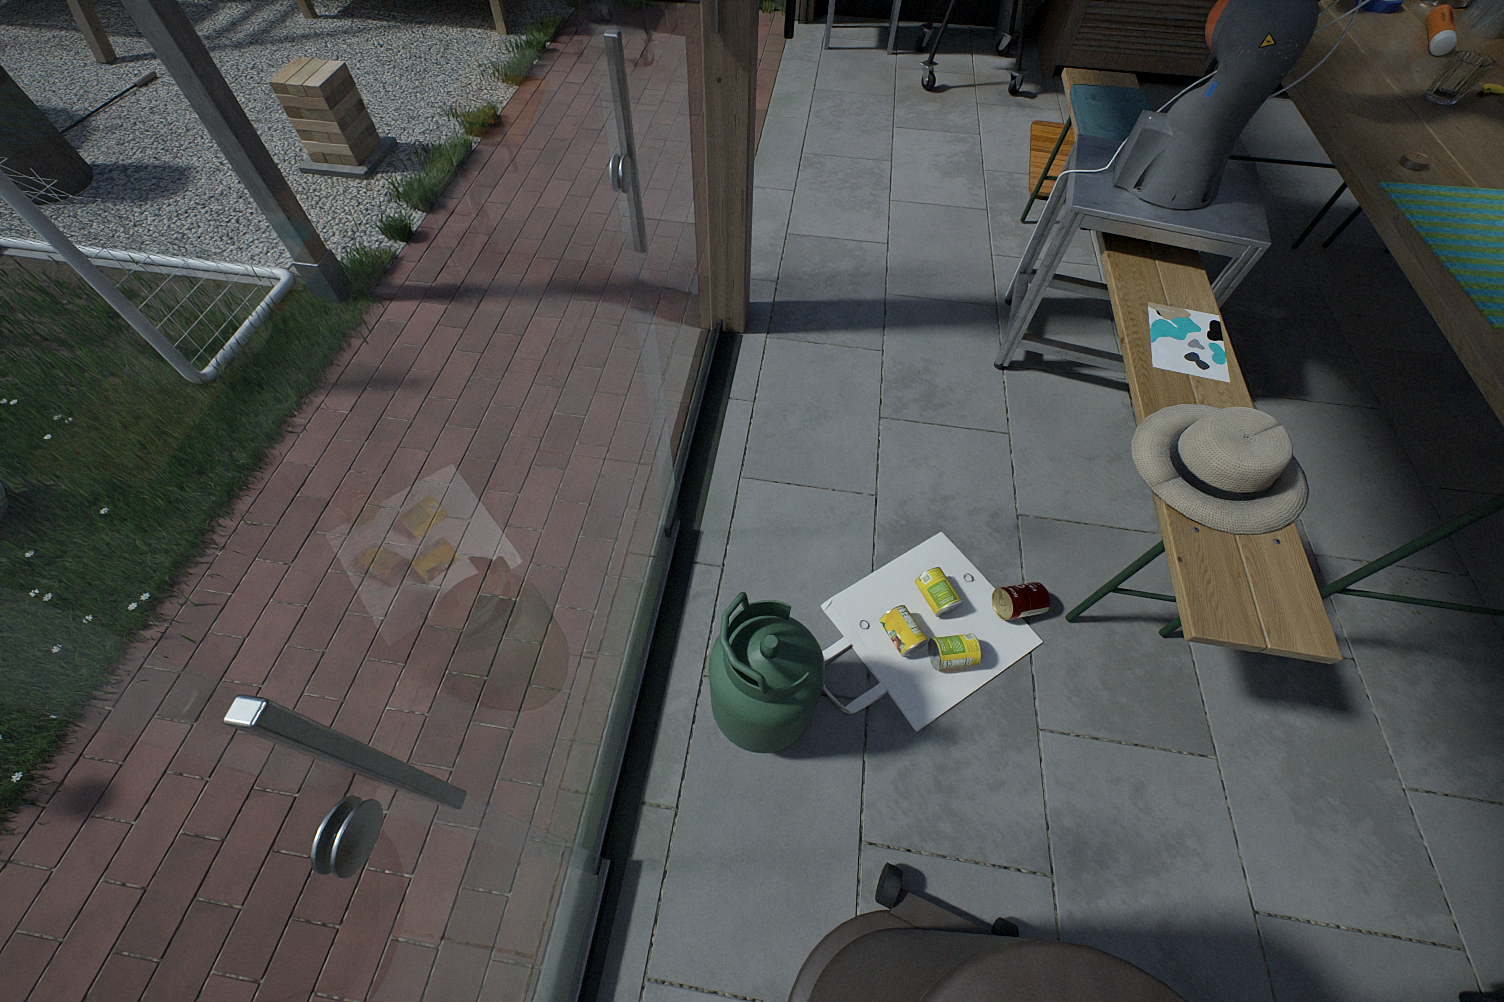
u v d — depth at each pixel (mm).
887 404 2036
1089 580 1701
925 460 1916
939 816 1386
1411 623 1643
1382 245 2517
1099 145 1799
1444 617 1653
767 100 3106
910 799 1404
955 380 2097
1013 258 2450
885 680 1534
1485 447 1963
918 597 1655
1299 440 1971
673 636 1602
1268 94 1424
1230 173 1727
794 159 2819
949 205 2640
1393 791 1422
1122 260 1699
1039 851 1351
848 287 2348
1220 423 1260
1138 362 1491
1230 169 1738
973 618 1625
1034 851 1351
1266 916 1291
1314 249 2499
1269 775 1438
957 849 1351
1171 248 1729
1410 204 1324
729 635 1196
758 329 2221
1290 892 1315
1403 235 1272
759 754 1452
